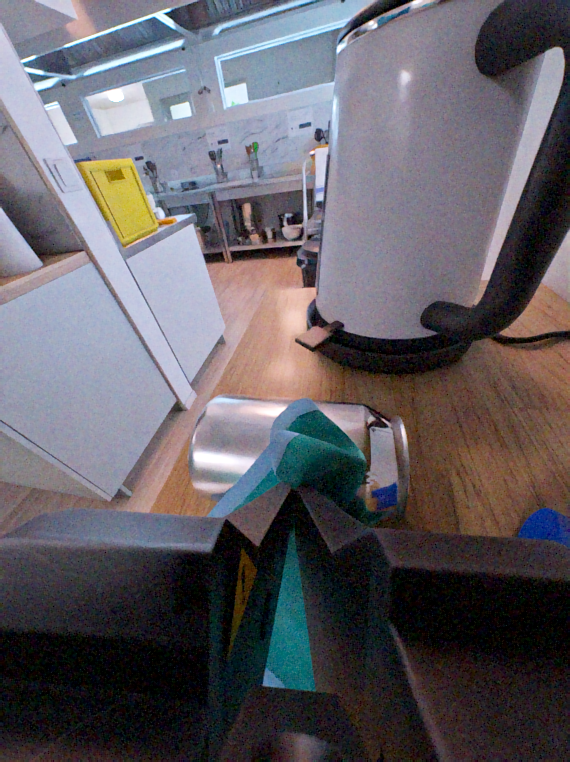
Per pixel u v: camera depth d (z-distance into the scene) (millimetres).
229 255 3409
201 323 1616
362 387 226
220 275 3186
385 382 227
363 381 232
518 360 226
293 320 331
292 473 91
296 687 102
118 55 2688
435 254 176
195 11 2347
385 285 195
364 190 170
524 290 129
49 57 2689
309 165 3103
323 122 2838
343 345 253
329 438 113
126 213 1058
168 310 1299
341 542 51
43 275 762
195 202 3049
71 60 2755
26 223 853
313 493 82
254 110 2884
